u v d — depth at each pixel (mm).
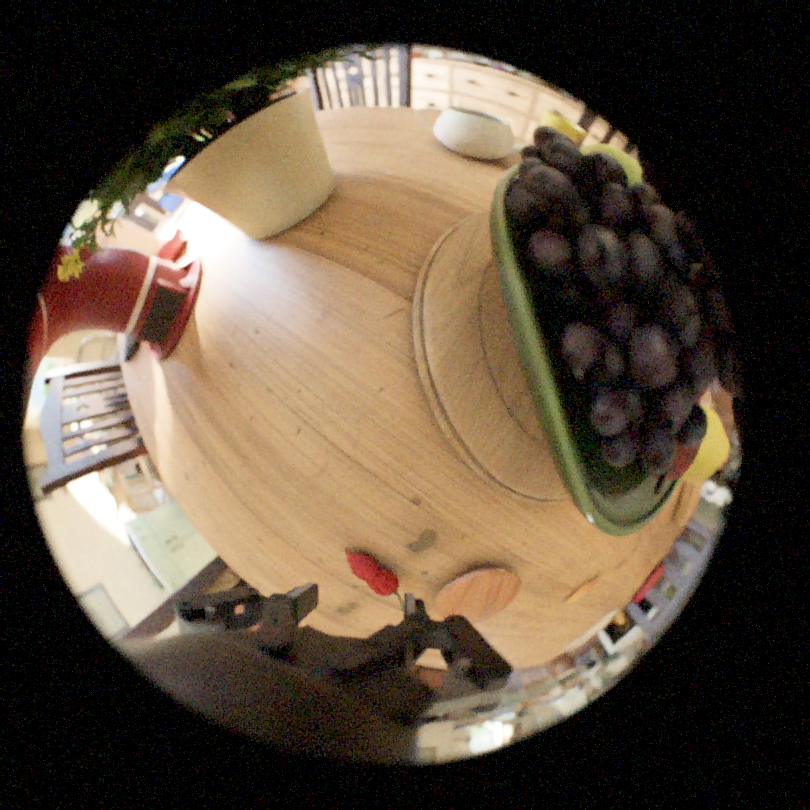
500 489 146
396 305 170
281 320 186
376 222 168
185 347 213
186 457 223
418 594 182
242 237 193
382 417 177
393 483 178
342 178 169
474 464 149
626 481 62
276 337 188
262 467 198
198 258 198
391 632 52
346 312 177
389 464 178
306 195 144
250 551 213
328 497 188
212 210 105
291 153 81
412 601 91
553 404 54
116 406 239
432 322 142
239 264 194
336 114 155
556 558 155
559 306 65
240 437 201
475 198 149
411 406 173
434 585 178
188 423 217
